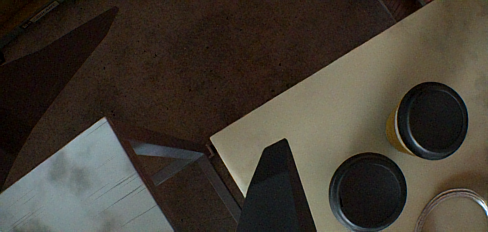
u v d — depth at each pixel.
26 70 0.085
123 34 1.417
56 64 0.093
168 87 1.385
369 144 0.452
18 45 1.445
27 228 0.508
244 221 0.150
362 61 0.463
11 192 0.515
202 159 1.146
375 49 0.463
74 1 1.446
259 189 0.152
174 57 1.395
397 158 0.449
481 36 0.456
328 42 1.366
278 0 1.393
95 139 0.515
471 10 0.461
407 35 0.463
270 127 0.462
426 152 0.345
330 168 0.452
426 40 0.461
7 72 0.081
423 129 0.347
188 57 1.391
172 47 1.399
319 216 0.448
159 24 1.411
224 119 1.361
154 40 1.406
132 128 0.608
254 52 1.378
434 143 0.345
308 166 0.454
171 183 1.349
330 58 1.360
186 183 1.346
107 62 1.410
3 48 1.449
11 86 0.080
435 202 0.435
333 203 0.351
